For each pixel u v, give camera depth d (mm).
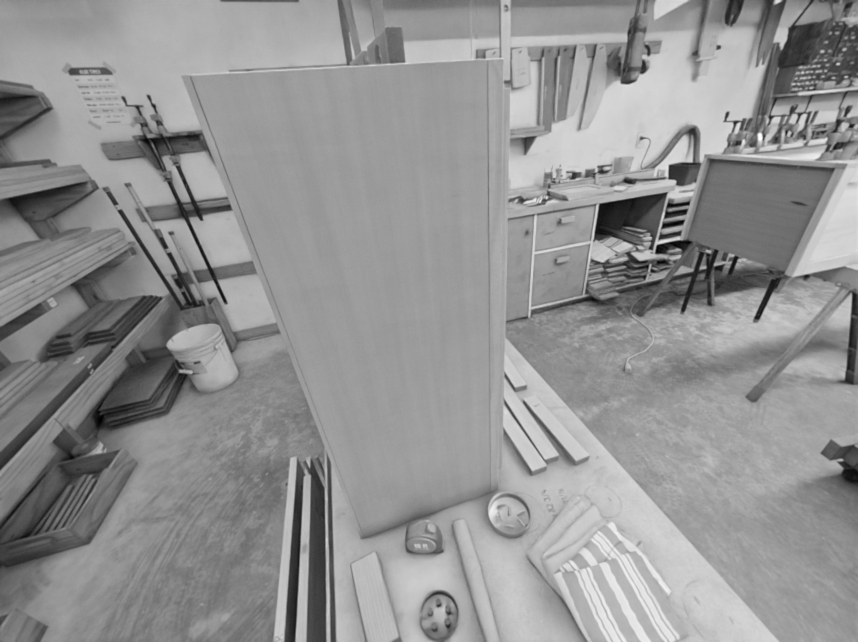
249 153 328
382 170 370
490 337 530
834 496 1365
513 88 2517
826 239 1455
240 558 1344
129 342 1883
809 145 1860
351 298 430
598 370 2129
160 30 1852
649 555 616
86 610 1233
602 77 2627
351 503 619
